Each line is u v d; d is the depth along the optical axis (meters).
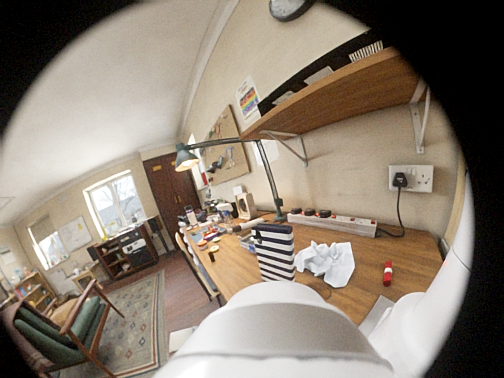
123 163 1.942
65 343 0.256
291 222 0.598
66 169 1.034
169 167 2.262
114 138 1.221
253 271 0.355
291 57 0.248
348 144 0.315
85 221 1.723
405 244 0.173
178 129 1.832
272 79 0.391
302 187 0.606
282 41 0.207
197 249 0.619
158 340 0.752
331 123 0.327
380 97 0.103
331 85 0.123
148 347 0.682
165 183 2.292
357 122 0.243
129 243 1.930
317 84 0.137
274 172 0.732
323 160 0.441
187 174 2.466
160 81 0.705
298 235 0.462
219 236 0.699
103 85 0.419
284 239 0.202
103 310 0.805
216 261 0.466
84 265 1.673
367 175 0.303
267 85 0.434
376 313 0.106
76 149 0.880
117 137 1.241
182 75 0.728
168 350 0.665
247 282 0.319
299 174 0.587
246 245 0.471
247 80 0.494
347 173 0.373
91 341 0.452
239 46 0.347
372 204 0.322
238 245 0.539
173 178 2.348
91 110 0.570
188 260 0.589
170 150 2.211
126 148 1.653
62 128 0.475
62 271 1.426
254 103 0.569
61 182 1.176
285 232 0.195
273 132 0.404
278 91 0.239
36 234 1.062
